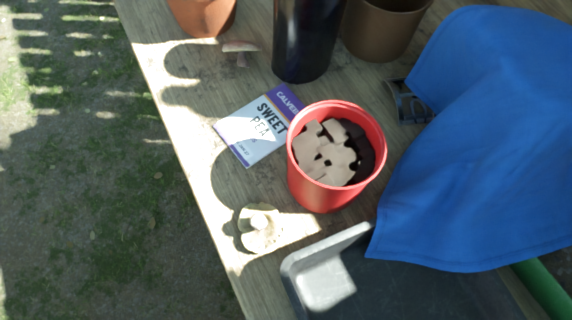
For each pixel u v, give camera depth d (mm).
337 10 421
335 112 409
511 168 349
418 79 487
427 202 393
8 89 1511
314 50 462
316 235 429
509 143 350
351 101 511
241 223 422
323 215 440
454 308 396
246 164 461
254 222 396
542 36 363
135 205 1319
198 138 479
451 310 395
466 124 390
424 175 414
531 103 333
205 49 543
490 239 383
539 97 330
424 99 492
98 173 1368
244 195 448
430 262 405
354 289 402
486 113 371
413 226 400
